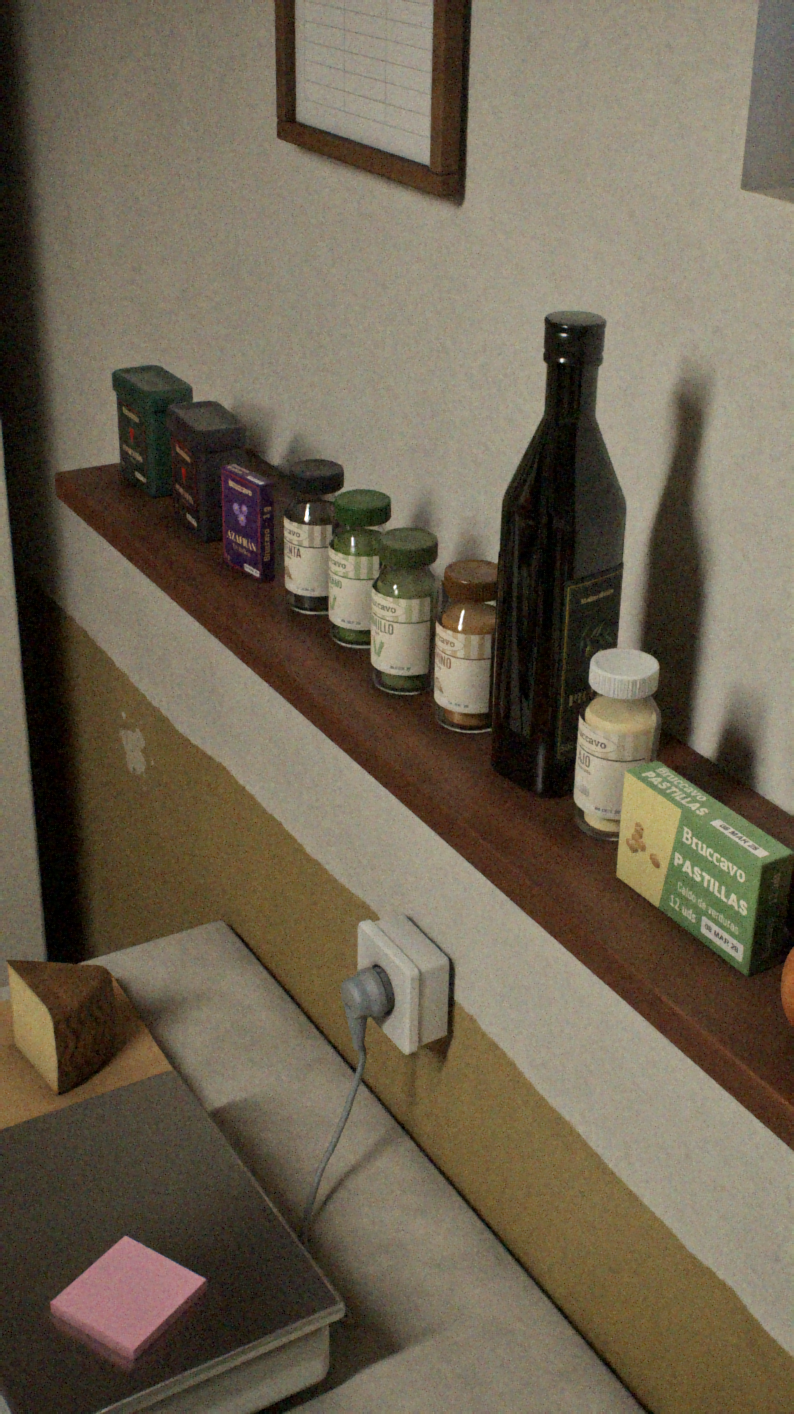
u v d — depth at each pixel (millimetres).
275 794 1645
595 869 926
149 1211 1293
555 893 903
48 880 2397
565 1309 1364
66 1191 1308
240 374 1513
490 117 1109
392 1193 1458
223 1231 1278
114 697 1990
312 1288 1232
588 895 903
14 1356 1168
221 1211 1296
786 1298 1107
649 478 1045
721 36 912
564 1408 1267
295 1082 1580
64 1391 1144
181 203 1544
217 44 1419
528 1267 1403
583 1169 1294
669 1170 1193
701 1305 1195
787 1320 1111
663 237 987
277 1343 1196
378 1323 1331
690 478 1012
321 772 1544
